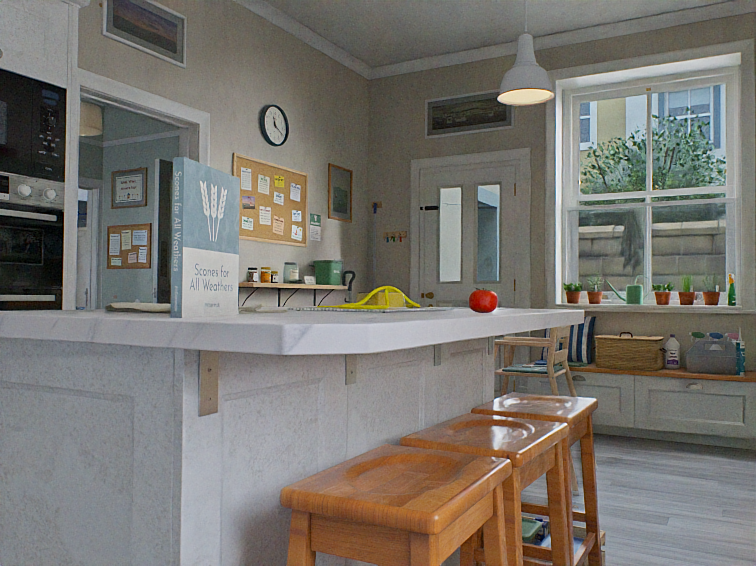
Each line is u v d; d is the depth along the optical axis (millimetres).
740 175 4736
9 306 2450
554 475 1539
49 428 1149
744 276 4555
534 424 1545
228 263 1166
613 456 3959
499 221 5454
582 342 4927
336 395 1353
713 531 2693
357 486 1060
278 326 845
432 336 1045
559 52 5229
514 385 5328
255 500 1142
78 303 10391
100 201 6753
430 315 1288
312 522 1010
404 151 5880
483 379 2126
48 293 2587
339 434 1362
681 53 4777
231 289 1177
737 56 4672
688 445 4275
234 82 4478
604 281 5186
